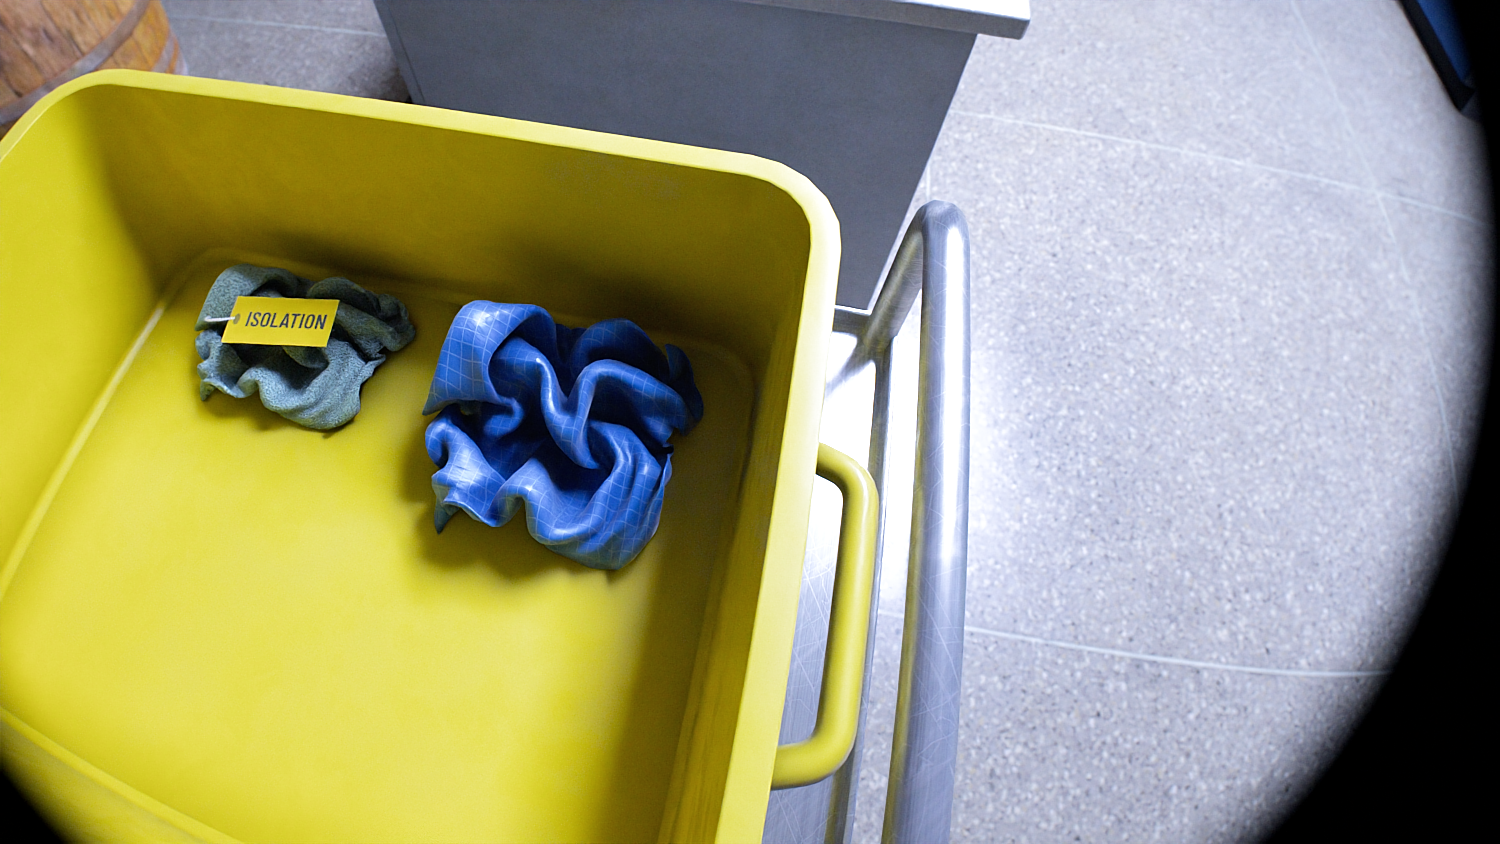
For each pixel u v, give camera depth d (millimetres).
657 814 338
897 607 1064
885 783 931
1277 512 1108
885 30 761
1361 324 1301
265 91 401
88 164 440
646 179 375
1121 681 984
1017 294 1367
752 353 459
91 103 422
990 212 1480
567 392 452
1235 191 1500
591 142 370
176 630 388
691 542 415
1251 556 1071
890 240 1046
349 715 365
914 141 880
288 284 490
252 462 446
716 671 323
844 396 470
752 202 369
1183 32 1810
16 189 393
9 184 389
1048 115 1636
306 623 392
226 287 467
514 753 355
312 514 427
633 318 484
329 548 416
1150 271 1388
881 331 465
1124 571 1074
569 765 352
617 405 440
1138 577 1068
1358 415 1194
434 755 354
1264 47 1781
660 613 393
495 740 358
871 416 461
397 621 393
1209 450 1177
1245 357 1274
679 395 427
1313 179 1517
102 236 459
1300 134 1598
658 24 823
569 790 345
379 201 445
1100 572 1076
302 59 1815
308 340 441
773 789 225
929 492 267
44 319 423
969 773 931
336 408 452
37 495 425
